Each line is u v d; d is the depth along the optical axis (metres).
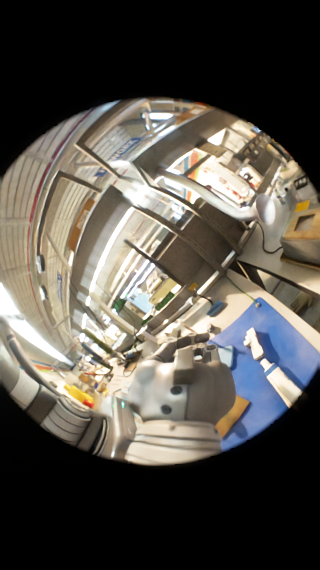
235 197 1.865
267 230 0.229
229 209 0.290
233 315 0.278
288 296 0.243
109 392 0.401
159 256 0.684
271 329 0.100
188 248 0.600
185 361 0.051
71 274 0.433
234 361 0.143
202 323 0.423
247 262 0.346
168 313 0.692
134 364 0.618
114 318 0.943
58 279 1.032
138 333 0.791
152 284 3.046
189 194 4.158
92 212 0.294
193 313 0.565
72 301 0.576
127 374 0.540
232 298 0.340
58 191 0.544
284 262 0.119
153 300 3.098
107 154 1.092
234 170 0.187
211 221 0.423
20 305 1.374
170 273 0.673
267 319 0.128
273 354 0.056
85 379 4.484
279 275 0.136
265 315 0.142
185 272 0.655
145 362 0.079
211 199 0.324
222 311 0.352
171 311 0.681
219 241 0.530
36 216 0.651
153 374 0.061
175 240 0.603
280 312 0.095
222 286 0.466
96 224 0.375
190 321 0.530
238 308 0.274
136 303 4.569
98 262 0.642
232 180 1.175
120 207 0.417
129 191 4.028
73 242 0.384
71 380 2.092
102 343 0.310
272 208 0.098
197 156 1.071
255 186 0.373
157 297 3.038
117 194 0.318
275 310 0.114
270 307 0.136
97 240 0.473
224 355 0.183
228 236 0.422
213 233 0.524
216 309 0.381
